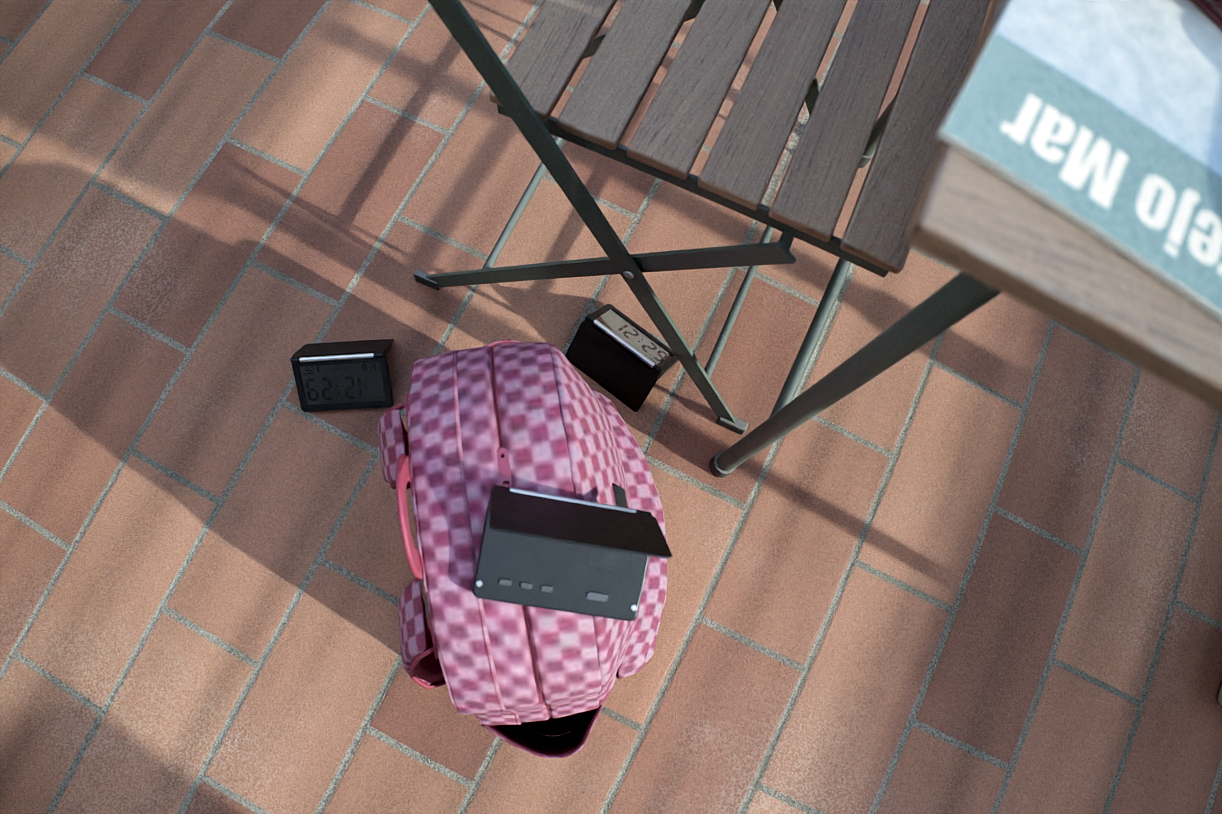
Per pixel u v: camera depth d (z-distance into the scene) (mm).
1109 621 955
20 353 1007
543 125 584
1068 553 976
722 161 590
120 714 899
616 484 638
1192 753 914
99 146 1088
